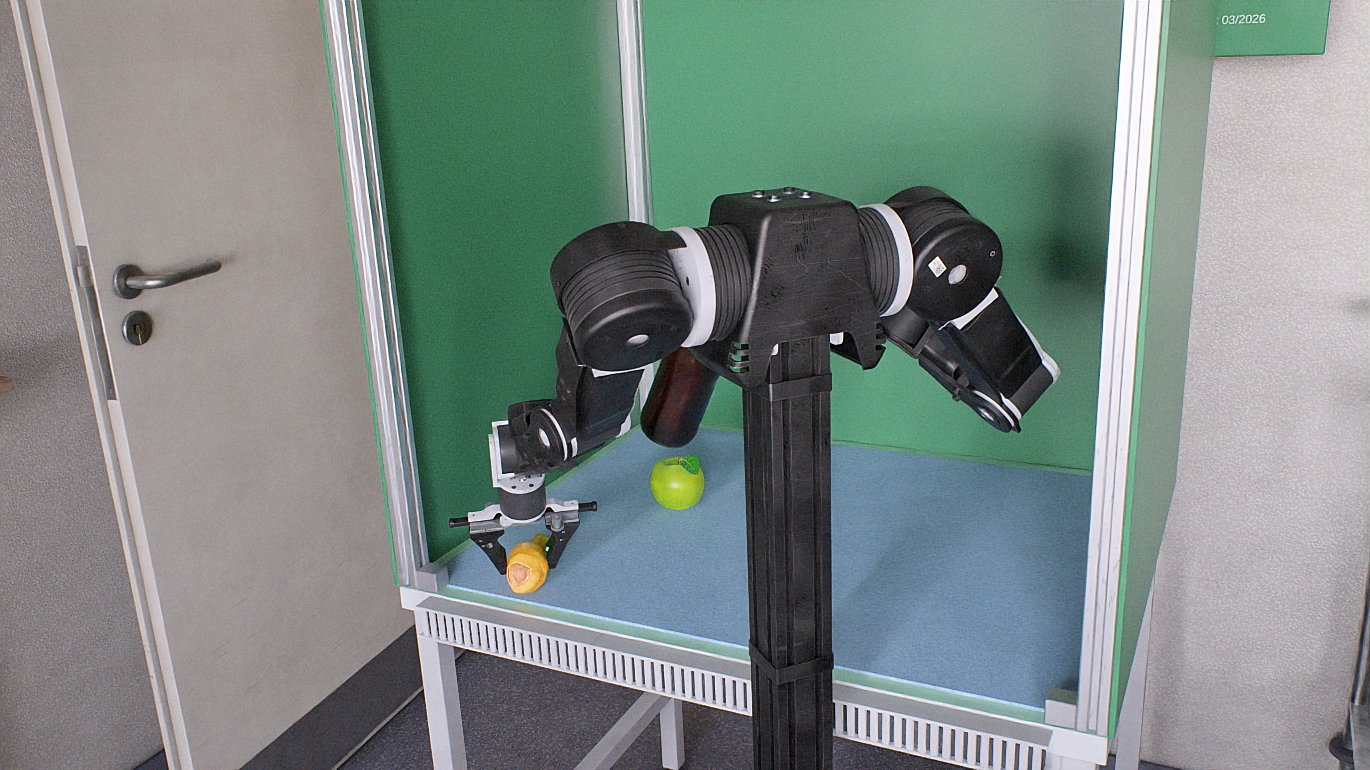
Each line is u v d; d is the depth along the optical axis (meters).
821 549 1.109
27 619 2.034
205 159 1.885
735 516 1.654
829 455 1.084
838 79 1.759
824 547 1.110
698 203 1.921
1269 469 1.904
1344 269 1.773
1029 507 1.637
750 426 1.105
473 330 1.596
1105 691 1.117
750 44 1.804
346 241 2.225
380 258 1.369
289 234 2.079
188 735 1.944
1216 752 2.082
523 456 1.236
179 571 1.899
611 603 1.427
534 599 1.445
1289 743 2.020
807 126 1.801
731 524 1.629
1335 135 1.727
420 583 1.487
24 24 1.602
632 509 1.694
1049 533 1.556
